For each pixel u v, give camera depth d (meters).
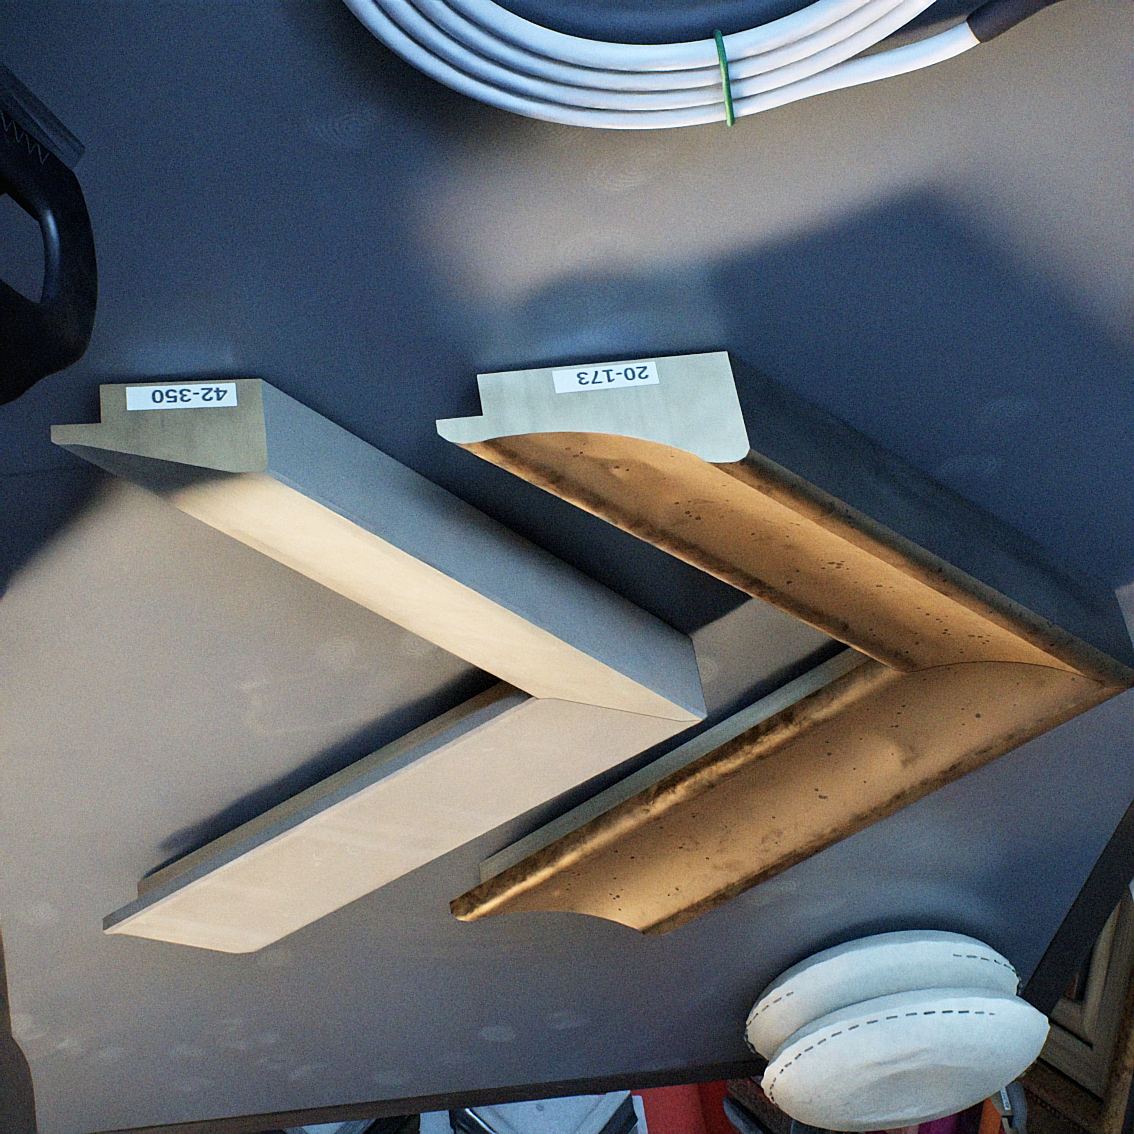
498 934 0.712
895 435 0.526
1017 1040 0.746
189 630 0.549
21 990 0.694
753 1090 2.507
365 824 0.602
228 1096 0.784
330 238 0.445
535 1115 2.579
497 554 0.522
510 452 0.479
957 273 0.482
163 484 0.473
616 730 0.573
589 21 0.409
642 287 0.471
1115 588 0.596
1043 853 0.721
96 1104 0.773
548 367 0.488
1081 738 0.662
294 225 0.441
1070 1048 1.995
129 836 0.627
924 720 0.597
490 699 0.587
